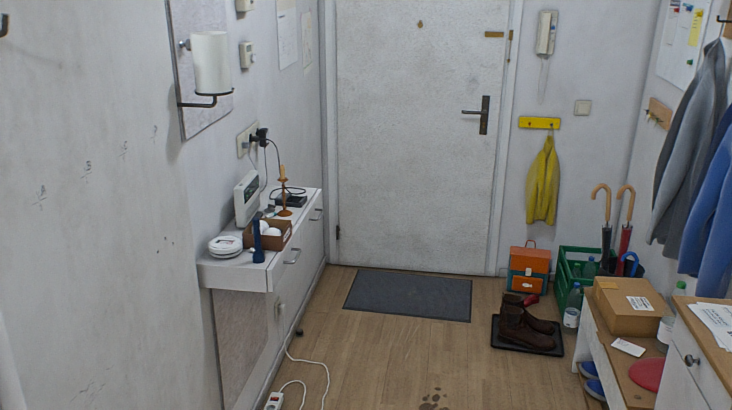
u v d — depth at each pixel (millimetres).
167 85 1492
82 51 1149
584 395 2689
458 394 2686
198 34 1542
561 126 3282
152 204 1455
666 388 1790
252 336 2421
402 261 3718
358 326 3174
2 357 1020
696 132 2219
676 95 2669
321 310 3316
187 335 1705
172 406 1639
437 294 3474
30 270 1045
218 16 1873
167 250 1548
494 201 3497
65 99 1108
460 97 3275
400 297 3440
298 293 3189
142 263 1425
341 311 3308
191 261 1699
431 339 3071
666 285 2640
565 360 2921
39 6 1027
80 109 1154
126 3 1289
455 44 3172
